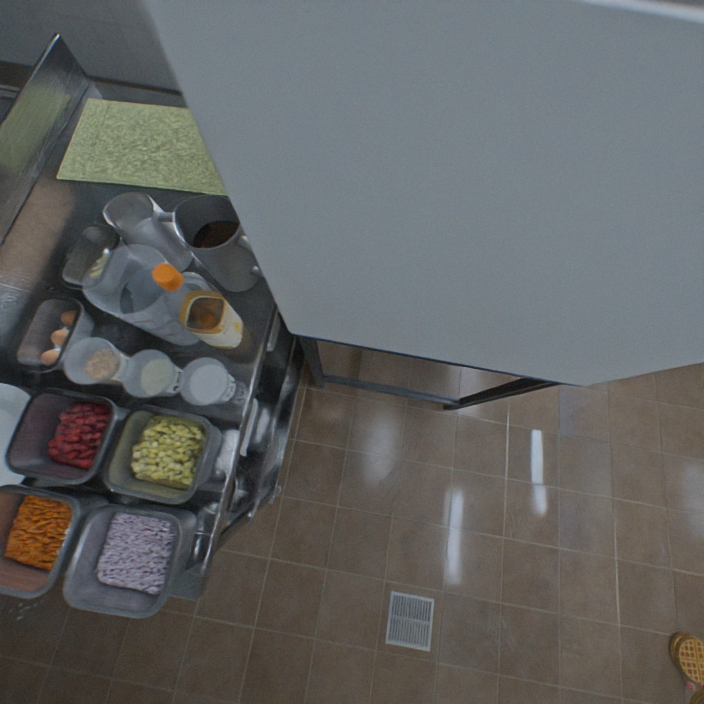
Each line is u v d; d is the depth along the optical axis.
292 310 0.575
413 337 0.598
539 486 1.457
